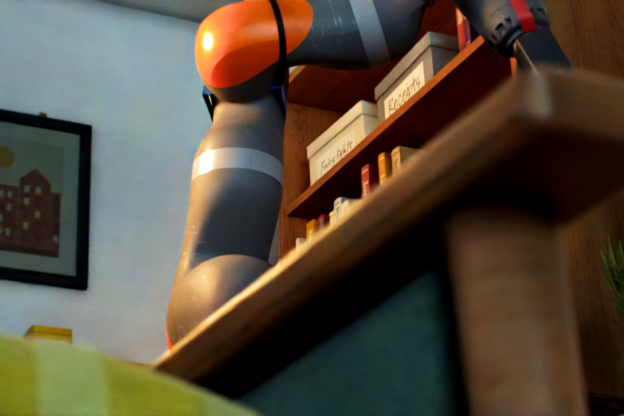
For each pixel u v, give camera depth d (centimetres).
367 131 288.4
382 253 53.6
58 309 345.1
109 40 383.2
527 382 46.1
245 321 62.8
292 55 207.1
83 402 48.3
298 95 316.1
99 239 357.8
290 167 312.0
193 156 380.7
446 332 51.9
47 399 48.0
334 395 57.9
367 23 207.7
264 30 204.8
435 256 54.1
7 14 371.8
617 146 46.0
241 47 204.5
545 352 46.7
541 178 47.9
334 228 56.0
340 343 58.4
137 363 328.1
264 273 190.1
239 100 212.0
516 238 48.6
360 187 294.3
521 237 48.6
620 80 238.8
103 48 381.3
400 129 270.7
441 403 51.0
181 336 191.8
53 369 48.9
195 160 205.0
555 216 50.5
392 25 207.9
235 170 199.6
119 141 372.0
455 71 250.9
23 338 51.7
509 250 48.3
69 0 382.4
